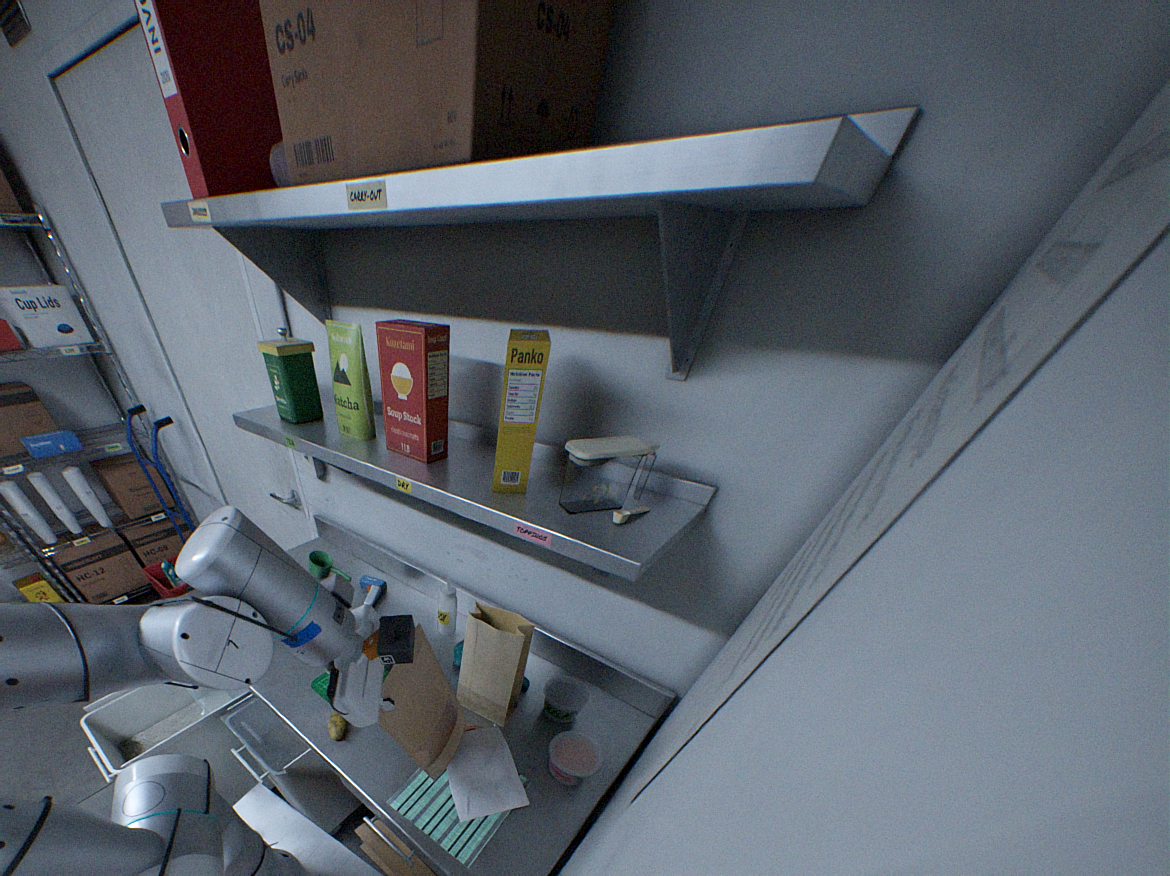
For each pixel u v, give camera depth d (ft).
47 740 6.730
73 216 5.104
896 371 1.589
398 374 2.443
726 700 0.880
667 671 3.069
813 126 0.948
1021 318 0.644
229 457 6.147
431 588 4.359
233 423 5.464
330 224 2.366
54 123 4.281
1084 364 0.316
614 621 3.132
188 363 5.356
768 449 1.970
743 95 1.469
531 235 2.114
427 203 1.579
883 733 0.229
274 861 2.361
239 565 1.272
